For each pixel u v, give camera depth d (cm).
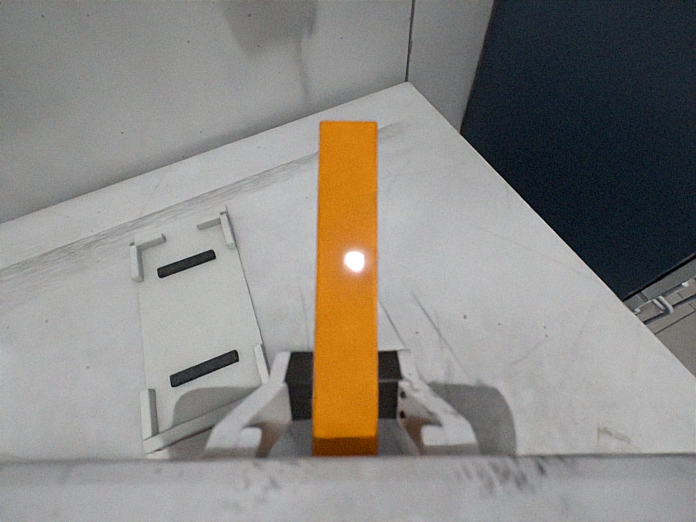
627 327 22.7
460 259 26.1
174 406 21.8
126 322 25.2
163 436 20.2
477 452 8.4
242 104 32.9
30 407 22.5
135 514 6.6
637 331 22.6
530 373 21.7
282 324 24.3
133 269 26.3
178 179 32.3
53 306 26.2
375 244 10.2
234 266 26.8
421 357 22.6
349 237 10.2
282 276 26.3
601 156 31.4
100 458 20.7
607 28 26.7
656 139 26.7
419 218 28.3
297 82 33.5
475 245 26.7
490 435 20.1
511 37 35.1
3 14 21.5
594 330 22.8
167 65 27.6
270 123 35.8
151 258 27.7
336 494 6.9
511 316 23.6
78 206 31.4
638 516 6.4
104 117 28.6
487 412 20.7
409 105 35.7
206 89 30.3
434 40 36.4
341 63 33.9
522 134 39.0
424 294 24.8
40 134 27.6
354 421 9.5
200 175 32.4
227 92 31.3
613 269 35.0
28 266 28.3
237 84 31.2
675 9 22.6
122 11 23.8
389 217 28.5
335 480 7.1
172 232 28.9
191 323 24.6
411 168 31.2
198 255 27.0
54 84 25.4
